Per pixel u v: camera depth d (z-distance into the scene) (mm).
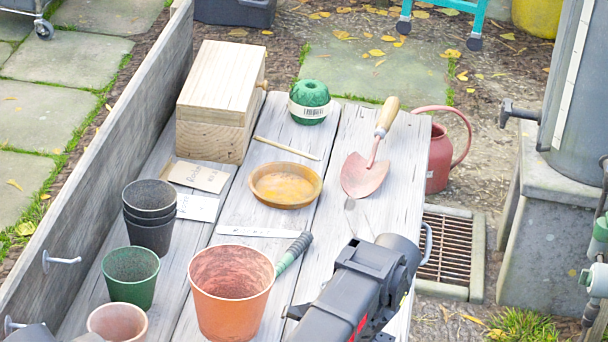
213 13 4138
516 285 2851
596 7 2337
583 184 2623
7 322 1261
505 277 2841
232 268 1544
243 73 1925
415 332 2783
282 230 1736
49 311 1438
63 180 3217
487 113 3783
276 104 2078
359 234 1748
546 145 2665
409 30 4225
